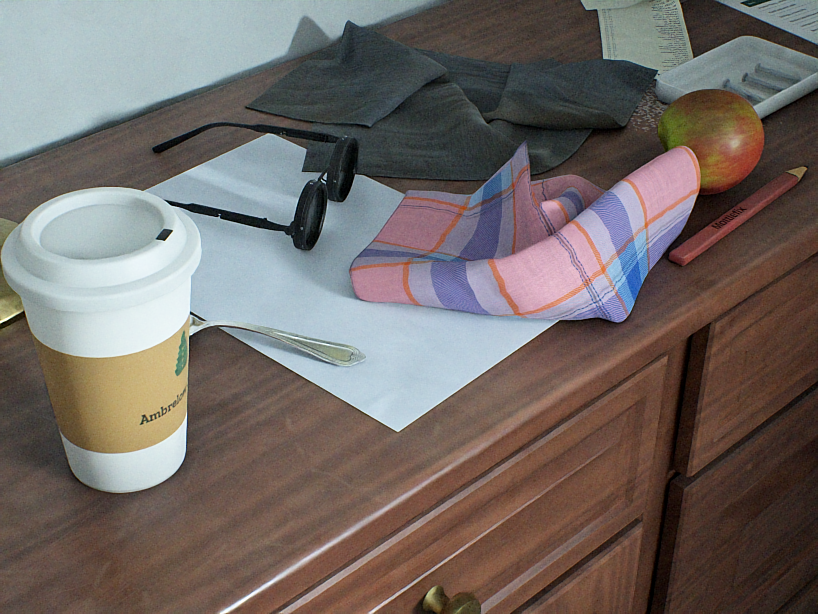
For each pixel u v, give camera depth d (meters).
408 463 0.767
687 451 1.039
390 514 0.745
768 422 1.124
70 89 1.071
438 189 1.013
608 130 1.092
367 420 0.797
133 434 0.721
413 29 1.246
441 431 0.790
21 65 1.032
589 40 1.231
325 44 1.241
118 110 1.111
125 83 1.105
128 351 0.686
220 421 0.795
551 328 0.873
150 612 0.676
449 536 0.844
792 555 1.289
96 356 0.684
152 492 0.746
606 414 0.911
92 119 1.097
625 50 1.213
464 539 0.853
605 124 1.081
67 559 0.704
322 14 1.223
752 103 1.129
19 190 1.005
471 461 0.781
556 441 0.879
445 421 0.797
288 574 0.704
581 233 0.864
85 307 0.659
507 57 1.200
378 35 1.153
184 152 1.055
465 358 0.846
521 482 0.879
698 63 1.166
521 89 1.098
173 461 0.752
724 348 0.994
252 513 0.733
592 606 1.017
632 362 0.865
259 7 1.170
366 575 0.789
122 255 0.666
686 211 0.947
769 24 1.264
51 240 0.687
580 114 1.081
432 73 1.126
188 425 0.792
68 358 0.689
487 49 1.213
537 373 0.835
